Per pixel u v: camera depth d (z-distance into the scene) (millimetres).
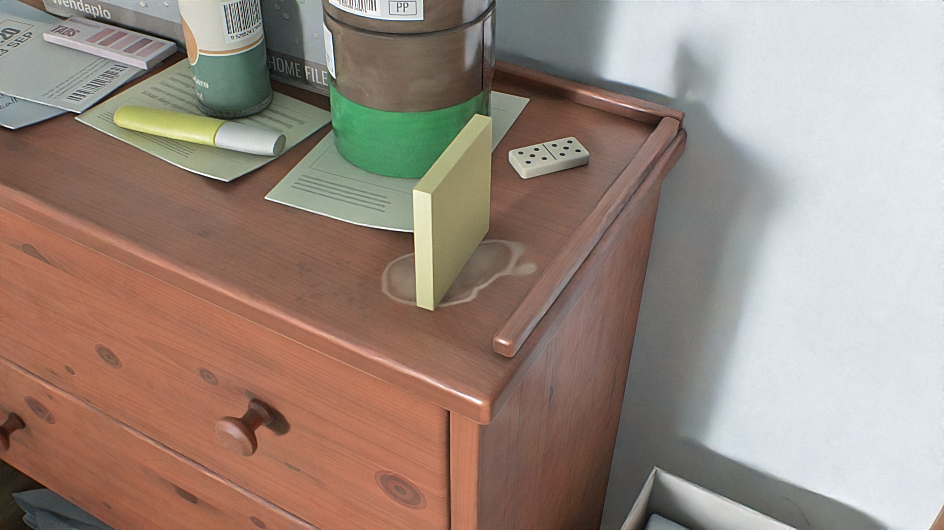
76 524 940
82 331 651
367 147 569
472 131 480
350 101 555
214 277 506
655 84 646
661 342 784
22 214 570
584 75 671
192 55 603
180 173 581
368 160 575
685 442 839
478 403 444
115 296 595
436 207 448
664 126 608
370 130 559
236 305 503
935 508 736
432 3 506
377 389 502
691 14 603
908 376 678
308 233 536
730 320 733
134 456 737
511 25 678
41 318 675
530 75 659
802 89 594
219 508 709
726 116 633
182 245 526
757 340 730
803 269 671
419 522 564
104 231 536
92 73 670
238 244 528
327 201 558
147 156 595
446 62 528
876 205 614
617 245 560
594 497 854
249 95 620
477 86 555
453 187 463
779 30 580
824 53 573
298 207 554
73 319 648
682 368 789
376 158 571
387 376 469
